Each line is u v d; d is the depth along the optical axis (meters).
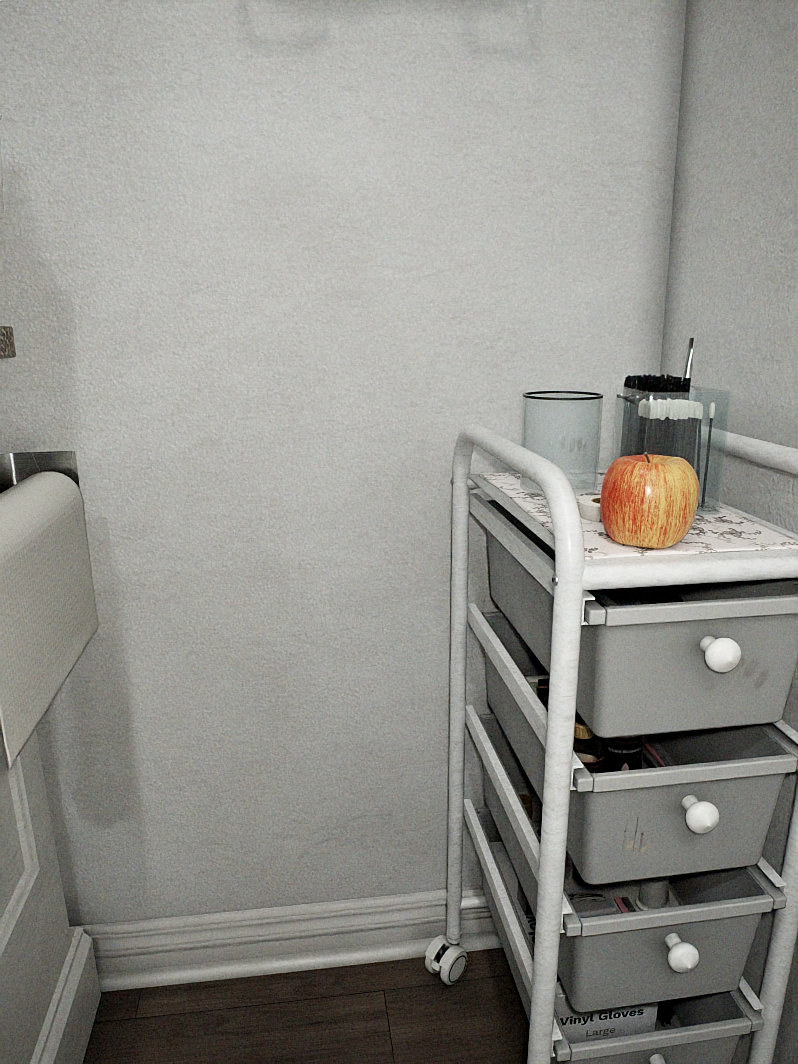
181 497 0.906
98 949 1.048
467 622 1.001
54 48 0.764
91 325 0.841
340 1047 0.962
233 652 0.968
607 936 0.636
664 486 0.559
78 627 0.732
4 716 0.539
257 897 1.072
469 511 0.960
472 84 0.827
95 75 0.775
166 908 1.057
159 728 0.982
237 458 0.902
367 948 1.100
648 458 0.590
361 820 1.061
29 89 0.771
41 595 0.630
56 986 0.909
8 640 0.553
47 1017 0.868
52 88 0.773
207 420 0.886
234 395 0.882
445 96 0.826
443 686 1.021
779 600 0.561
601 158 0.866
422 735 1.037
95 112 0.785
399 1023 0.995
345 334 0.881
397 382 0.904
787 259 0.689
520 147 0.851
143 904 1.050
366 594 0.971
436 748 1.046
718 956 0.664
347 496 0.933
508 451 0.657
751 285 0.746
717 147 0.791
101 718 0.967
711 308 0.821
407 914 1.105
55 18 0.757
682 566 0.550
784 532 0.628
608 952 0.643
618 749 0.720
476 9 0.807
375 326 0.883
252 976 1.071
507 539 0.738
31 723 0.591
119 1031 0.984
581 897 0.788
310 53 0.797
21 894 0.829
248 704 0.990
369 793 1.051
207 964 1.072
